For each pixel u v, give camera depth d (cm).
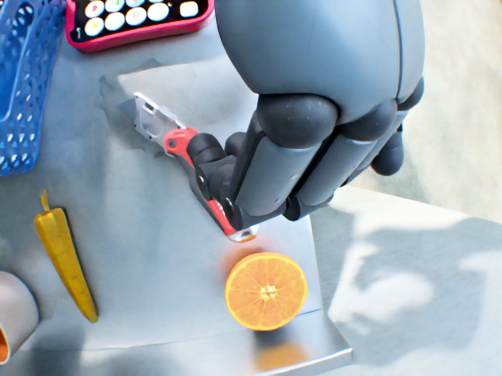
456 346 18.6
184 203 27.8
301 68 5.6
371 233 52.9
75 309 27.9
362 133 7.5
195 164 13.2
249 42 5.5
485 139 122.6
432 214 52.6
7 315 21.1
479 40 117.3
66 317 27.9
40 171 26.3
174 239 28.0
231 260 28.6
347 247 49.6
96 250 27.5
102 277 27.8
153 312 28.6
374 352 22.6
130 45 25.9
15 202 26.3
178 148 25.0
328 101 6.3
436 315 24.1
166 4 23.8
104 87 26.1
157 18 23.8
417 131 118.5
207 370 23.4
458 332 20.2
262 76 5.9
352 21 5.2
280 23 5.1
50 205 26.7
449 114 119.2
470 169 123.1
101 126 26.5
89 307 26.4
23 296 25.0
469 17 115.5
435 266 33.6
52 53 24.3
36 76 22.7
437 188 122.0
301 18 5.0
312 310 29.9
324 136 6.6
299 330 26.9
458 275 29.2
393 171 12.8
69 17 23.0
